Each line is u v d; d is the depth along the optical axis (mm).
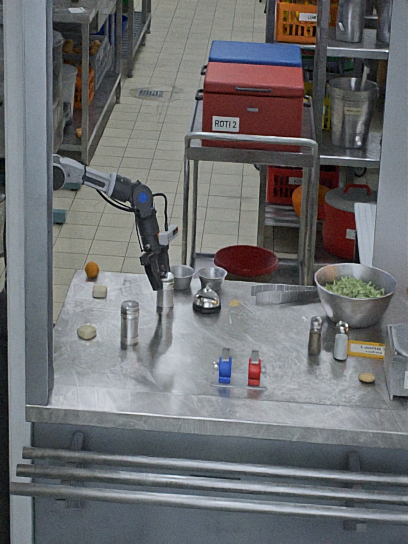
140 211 3419
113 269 6368
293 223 6577
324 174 6765
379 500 2881
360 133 6036
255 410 3020
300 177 6779
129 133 8508
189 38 11212
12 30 2825
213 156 5103
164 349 3293
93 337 3338
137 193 3409
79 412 2991
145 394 3066
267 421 2975
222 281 3651
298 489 2889
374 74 9033
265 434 2980
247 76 5125
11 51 2839
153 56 10534
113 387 3091
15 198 2940
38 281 2899
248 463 2973
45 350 2949
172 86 9680
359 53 5774
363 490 2890
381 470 3108
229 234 6889
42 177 2825
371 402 3084
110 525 3196
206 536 3190
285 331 3428
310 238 5184
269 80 5083
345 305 3410
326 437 2973
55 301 5983
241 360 3257
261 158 5094
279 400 3071
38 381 2973
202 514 3172
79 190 7422
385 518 2809
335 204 6106
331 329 3453
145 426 2992
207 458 3126
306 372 3213
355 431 2965
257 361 3115
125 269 6376
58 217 6879
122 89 9530
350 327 3471
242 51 5522
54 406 2992
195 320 3464
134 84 9679
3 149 6899
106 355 3246
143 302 3556
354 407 3057
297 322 3484
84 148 7475
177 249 6654
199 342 3341
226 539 3189
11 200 2944
